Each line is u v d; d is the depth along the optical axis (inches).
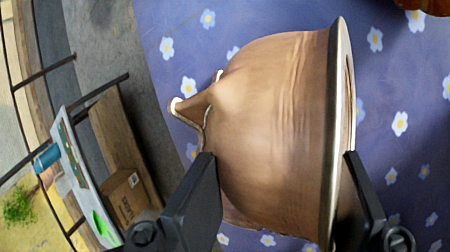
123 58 50.32
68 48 64.84
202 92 3.68
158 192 55.09
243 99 3.06
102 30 50.85
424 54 3.08
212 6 5.67
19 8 97.59
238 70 3.31
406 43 3.35
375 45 3.92
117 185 48.97
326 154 2.10
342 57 2.28
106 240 48.30
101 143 60.96
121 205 48.30
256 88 2.95
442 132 3.25
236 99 3.12
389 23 3.47
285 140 2.58
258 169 2.88
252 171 2.96
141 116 54.40
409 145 4.10
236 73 3.28
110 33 49.63
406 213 4.65
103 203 39.89
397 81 3.85
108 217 39.64
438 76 2.96
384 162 4.74
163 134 52.68
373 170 5.02
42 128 126.06
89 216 49.03
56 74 79.55
